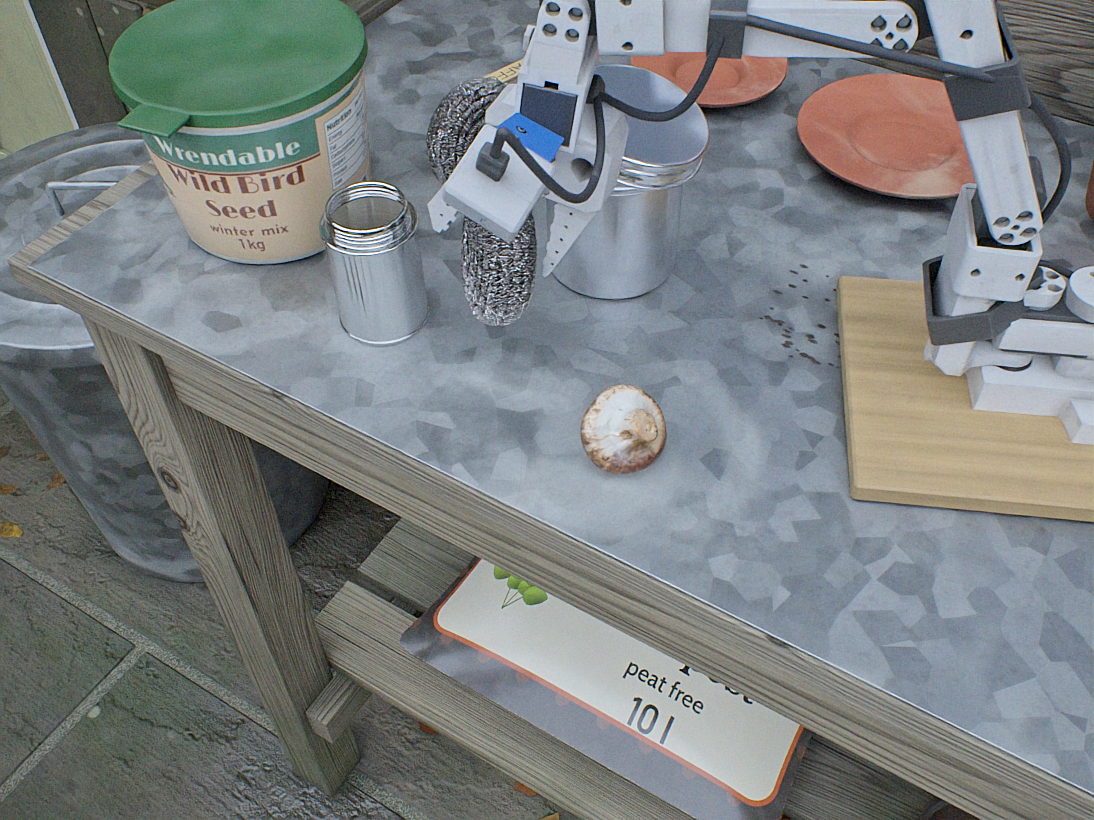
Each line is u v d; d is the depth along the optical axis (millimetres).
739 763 1018
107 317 673
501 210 448
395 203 623
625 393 566
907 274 676
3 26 1615
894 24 427
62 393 1191
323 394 614
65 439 1273
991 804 554
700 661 620
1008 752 467
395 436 592
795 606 517
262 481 917
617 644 1080
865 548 538
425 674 1164
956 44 428
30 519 1606
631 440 555
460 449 585
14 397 1251
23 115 1784
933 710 480
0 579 1536
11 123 1825
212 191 640
